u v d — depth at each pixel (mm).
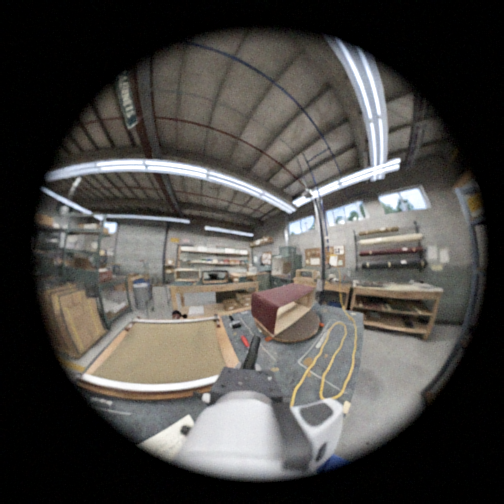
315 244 2526
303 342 391
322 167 1391
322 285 828
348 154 799
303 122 543
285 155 1307
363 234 1262
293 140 930
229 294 2543
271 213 4177
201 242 4197
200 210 3161
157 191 1663
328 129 515
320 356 256
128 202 1210
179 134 514
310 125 561
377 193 896
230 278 2089
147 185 1252
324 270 871
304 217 2929
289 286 833
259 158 1383
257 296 613
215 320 575
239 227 5515
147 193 1530
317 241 2470
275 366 251
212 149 1077
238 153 1282
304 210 2859
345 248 1756
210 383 118
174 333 317
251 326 594
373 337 495
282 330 488
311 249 2619
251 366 105
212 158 1263
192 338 338
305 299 802
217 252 2091
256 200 3164
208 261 1916
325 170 1447
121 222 1458
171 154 745
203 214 3985
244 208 3746
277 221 4092
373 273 1122
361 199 1302
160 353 154
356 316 467
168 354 174
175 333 320
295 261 2639
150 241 2577
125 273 1633
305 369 206
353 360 145
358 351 178
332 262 2024
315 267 2481
